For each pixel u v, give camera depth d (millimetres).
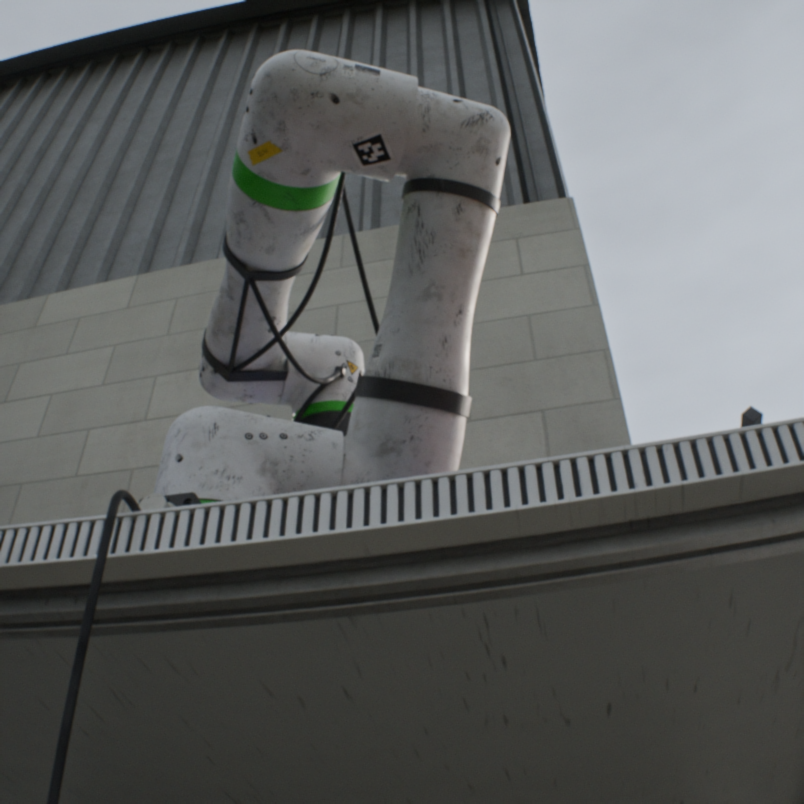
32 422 3030
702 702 926
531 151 3774
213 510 715
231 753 1003
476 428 2602
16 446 2960
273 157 1014
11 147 5055
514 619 799
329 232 1130
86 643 611
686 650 846
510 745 983
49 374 3197
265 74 981
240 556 695
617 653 845
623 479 656
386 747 983
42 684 904
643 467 663
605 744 989
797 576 767
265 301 1191
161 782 1077
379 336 1028
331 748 986
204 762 1025
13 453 2939
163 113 4747
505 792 1083
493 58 4386
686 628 818
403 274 1021
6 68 5785
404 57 4671
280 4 5310
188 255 3725
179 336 3181
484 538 678
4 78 5883
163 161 4414
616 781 1071
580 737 973
